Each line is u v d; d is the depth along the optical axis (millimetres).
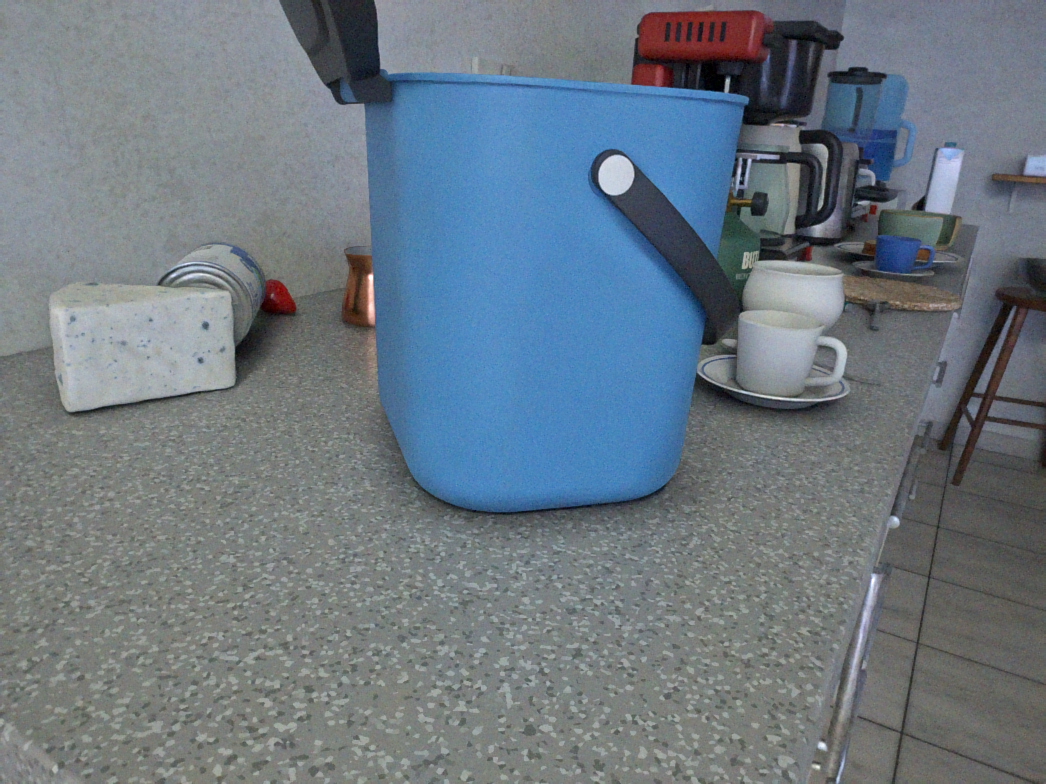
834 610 329
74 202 615
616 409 376
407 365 380
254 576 329
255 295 636
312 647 287
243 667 275
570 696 270
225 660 278
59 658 274
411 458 396
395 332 403
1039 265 2519
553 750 246
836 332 818
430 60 948
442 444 374
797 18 2366
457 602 319
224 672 272
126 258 663
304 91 791
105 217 639
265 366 600
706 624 315
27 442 444
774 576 352
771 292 727
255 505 388
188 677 268
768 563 363
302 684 268
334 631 297
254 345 652
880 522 411
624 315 359
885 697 1642
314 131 813
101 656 276
